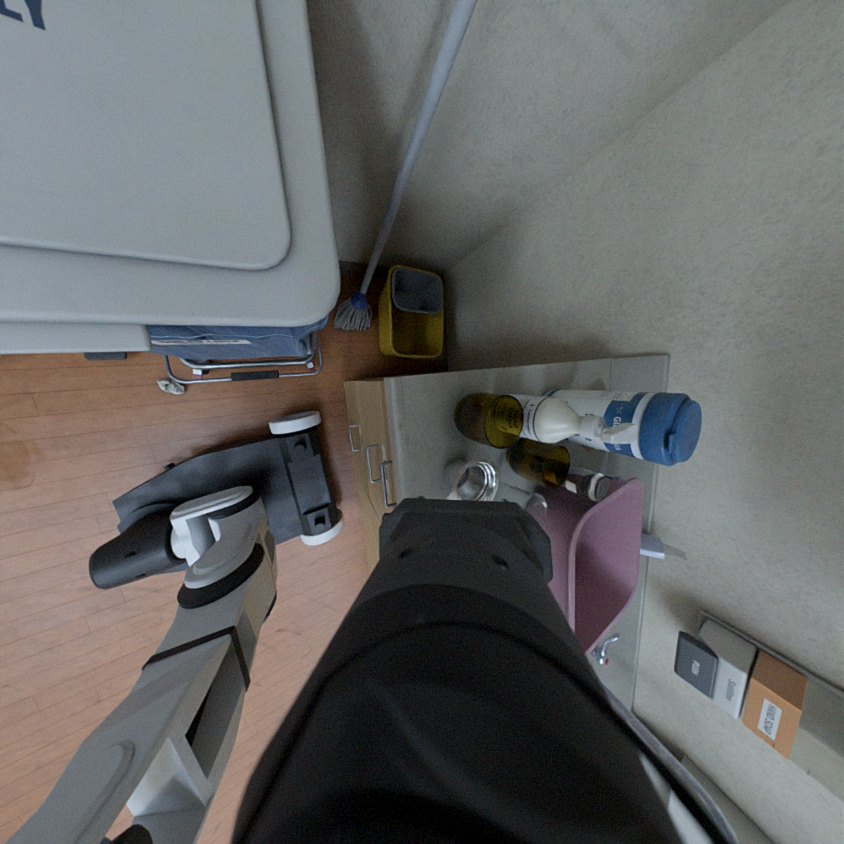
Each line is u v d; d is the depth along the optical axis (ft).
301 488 3.038
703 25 1.161
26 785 2.622
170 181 0.572
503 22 1.097
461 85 1.329
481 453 1.325
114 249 0.544
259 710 3.705
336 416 3.737
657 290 1.644
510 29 1.122
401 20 1.066
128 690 2.936
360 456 2.959
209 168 0.601
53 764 2.702
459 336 3.795
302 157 0.710
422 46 1.156
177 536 2.159
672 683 1.886
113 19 0.505
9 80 0.457
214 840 3.615
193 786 0.871
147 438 2.755
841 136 1.044
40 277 0.515
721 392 1.451
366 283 2.565
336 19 1.047
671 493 1.728
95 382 2.517
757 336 1.308
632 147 1.656
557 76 1.322
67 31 0.480
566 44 1.191
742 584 1.484
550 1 1.044
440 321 3.476
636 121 1.613
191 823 0.870
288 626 3.765
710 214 1.394
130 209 0.547
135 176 0.545
